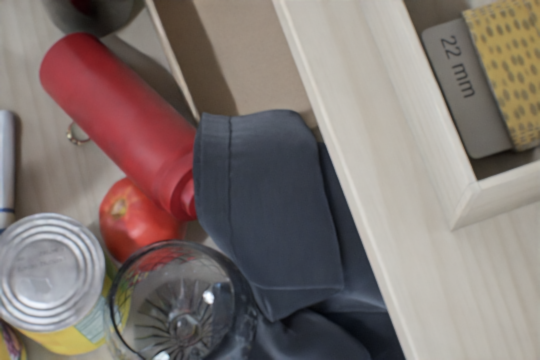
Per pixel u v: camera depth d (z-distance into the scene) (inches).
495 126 15.74
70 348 30.04
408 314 15.44
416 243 15.72
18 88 33.43
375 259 15.82
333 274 26.96
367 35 16.61
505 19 16.01
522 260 15.62
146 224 29.68
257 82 33.18
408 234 15.76
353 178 16.00
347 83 16.41
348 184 16.05
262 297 28.08
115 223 30.06
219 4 33.91
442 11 16.57
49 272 27.80
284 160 27.95
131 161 28.98
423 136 15.45
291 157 27.96
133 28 33.89
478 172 15.86
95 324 28.91
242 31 33.65
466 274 15.58
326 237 27.11
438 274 15.59
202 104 33.03
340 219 27.78
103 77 30.40
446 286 15.54
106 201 30.59
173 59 30.77
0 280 27.79
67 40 31.60
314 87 16.42
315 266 27.00
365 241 16.21
